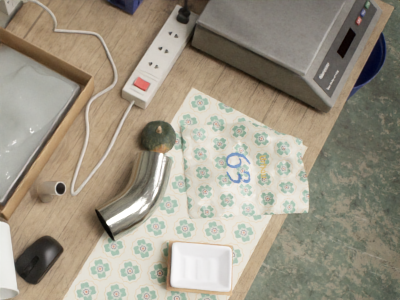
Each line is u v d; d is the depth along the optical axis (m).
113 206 1.003
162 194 1.029
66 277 1.039
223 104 1.144
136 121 1.134
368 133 2.051
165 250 1.054
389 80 2.116
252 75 1.145
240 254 1.051
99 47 1.185
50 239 1.032
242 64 1.130
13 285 0.975
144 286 1.034
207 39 1.121
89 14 1.209
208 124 1.131
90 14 1.209
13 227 1.068
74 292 1.030
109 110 1.141
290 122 1.133
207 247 1.006
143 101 1.110
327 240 1.932
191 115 1.137
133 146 1.117
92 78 1.096
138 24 1.202
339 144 2.039
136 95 1.111
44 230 1.066
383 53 1.651
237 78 1.163
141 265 1.045
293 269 1.902
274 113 1.139
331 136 2.048
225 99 1.148
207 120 1.133
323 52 1.088
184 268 1.019
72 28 1.199
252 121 1.133
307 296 1.875
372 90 2.104
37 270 1.015
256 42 1.064
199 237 1.061
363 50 1.182
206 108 1.141
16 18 1.206
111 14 1.209
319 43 1.063
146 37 1.192
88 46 1.186
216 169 1.100
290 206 1.075
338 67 1.105
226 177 1.087
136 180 1.022
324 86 1.088
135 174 1.032
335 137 2.047
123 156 1.111
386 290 1.881
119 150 1.115
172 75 1.165
